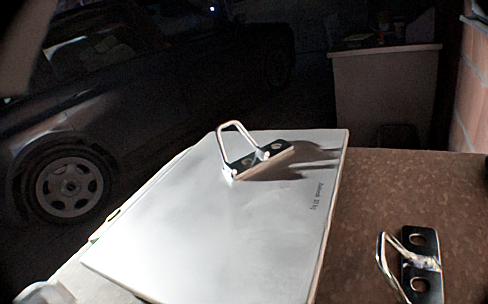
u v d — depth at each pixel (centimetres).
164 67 199.7
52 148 152.8
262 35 276.9
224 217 21.8
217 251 18.8
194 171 29.9
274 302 14.4
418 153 29.0
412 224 21.1
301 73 383.6
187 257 19.0
